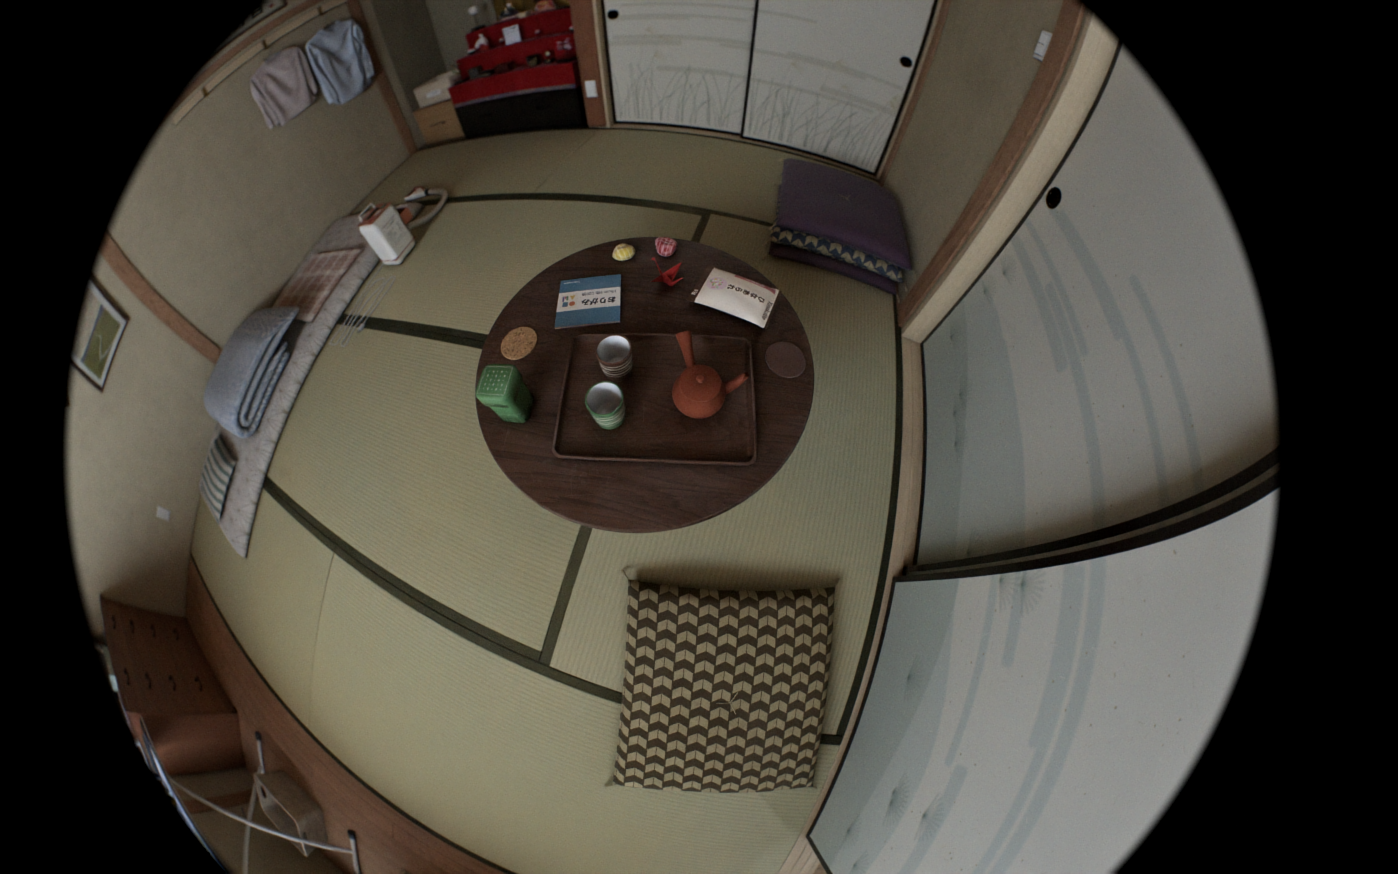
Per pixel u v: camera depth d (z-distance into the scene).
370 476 1.028
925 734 0.512
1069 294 0.427
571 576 0.940
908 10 0.550
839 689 0.828
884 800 0.497
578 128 1.765
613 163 1.567
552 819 0.693
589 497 0.669
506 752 0.766
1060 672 0.274
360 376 1.163
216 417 0.860
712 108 1.548
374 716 0.759
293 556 0.919
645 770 0.710
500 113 1.673
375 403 1.119
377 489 1.013
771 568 0.945
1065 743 0.191
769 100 1.384
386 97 1.296
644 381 0.736
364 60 0.847
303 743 0.654
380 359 1.185
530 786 0.731
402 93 1.404
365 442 1.069
